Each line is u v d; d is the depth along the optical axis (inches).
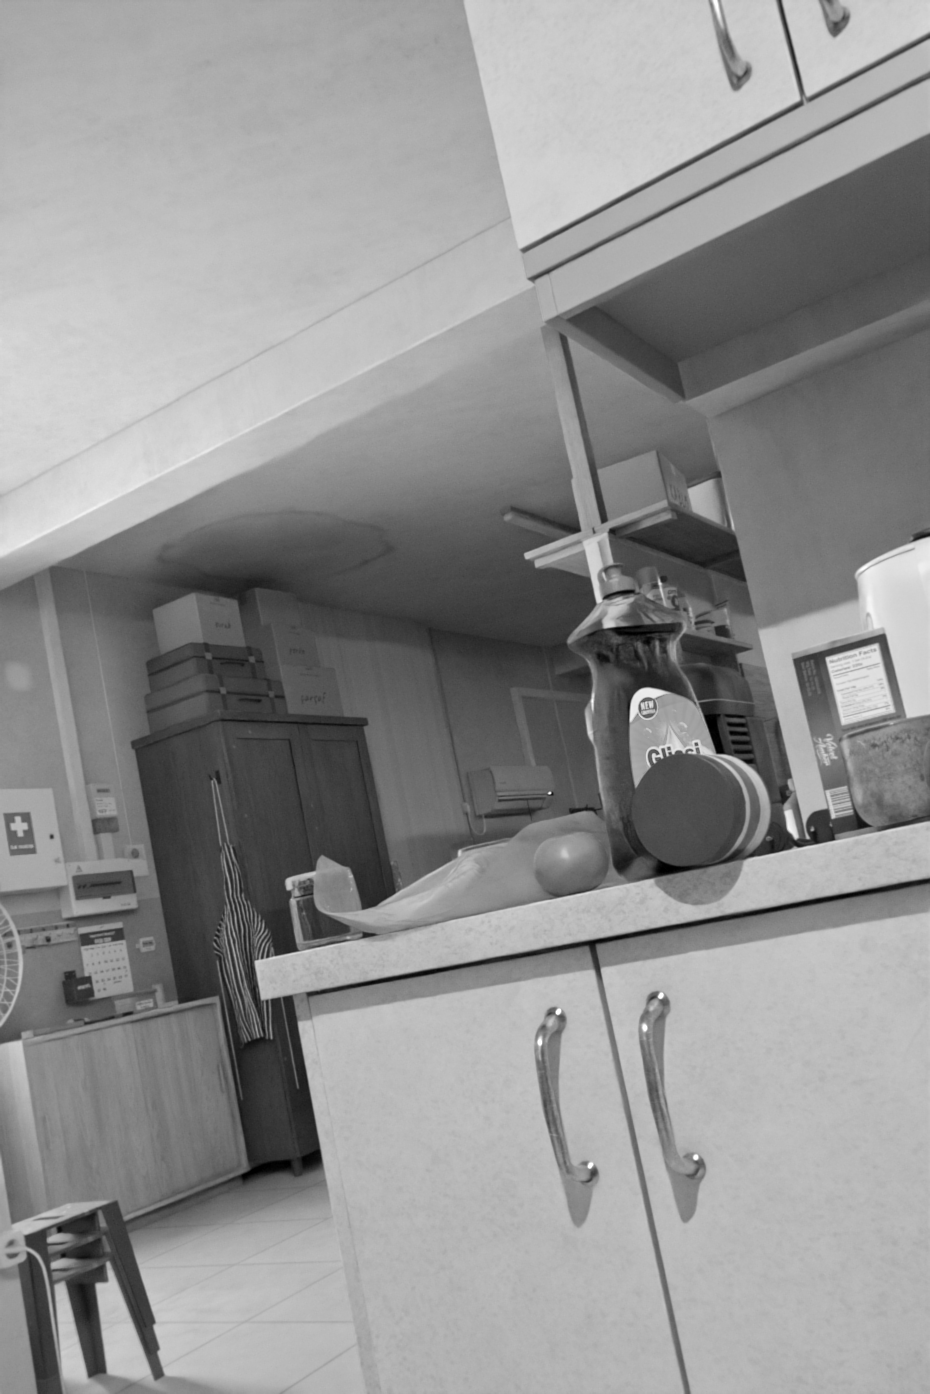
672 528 156.85
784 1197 37.39
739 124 47.61
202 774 216.37
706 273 55.52
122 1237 116.91
